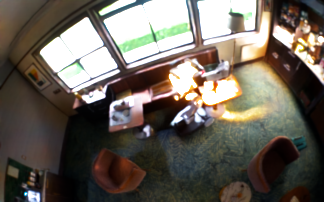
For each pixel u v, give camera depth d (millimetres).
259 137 1826
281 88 2148
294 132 1526
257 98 2270
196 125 2233
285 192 1022
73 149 2890
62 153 2790
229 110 2357
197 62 1844
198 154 2066
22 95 2023
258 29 2126
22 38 1484
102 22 1892
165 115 2755
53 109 2987
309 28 1014
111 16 1783
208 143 2125
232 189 1159
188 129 2236
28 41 1597
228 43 2392
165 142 2390
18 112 1825
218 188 1602
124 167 1855
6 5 268
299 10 984
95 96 2607
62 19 1563
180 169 2000
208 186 1679
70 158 2737
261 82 2443
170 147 2301
